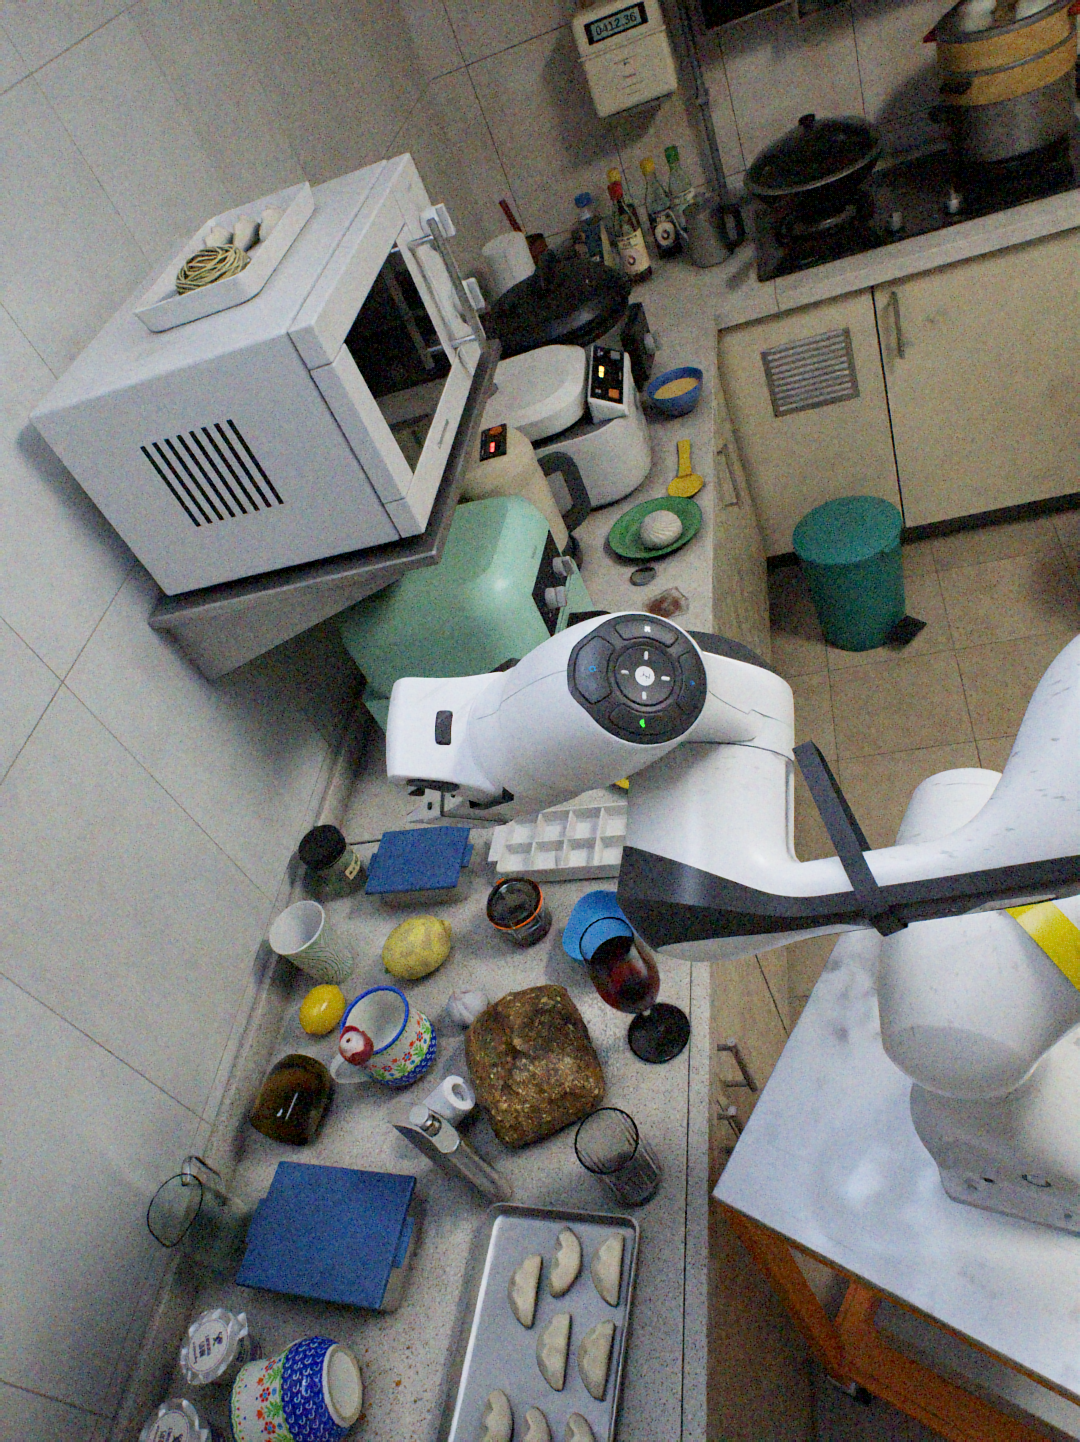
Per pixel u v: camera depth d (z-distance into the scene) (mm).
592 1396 930
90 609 1184
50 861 1074
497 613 1343
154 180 1426
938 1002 669
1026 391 2373
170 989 1210
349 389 1018
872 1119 1005
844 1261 931
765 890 535
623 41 2309
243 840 1384
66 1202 1027
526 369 1907
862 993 1095
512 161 2679
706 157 2616
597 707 501
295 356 996
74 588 1165
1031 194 2139
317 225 1185
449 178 2587
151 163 1426
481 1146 1148
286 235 1149
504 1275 1041
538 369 1888
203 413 1055
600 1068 1125
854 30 2379
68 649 1143
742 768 556
